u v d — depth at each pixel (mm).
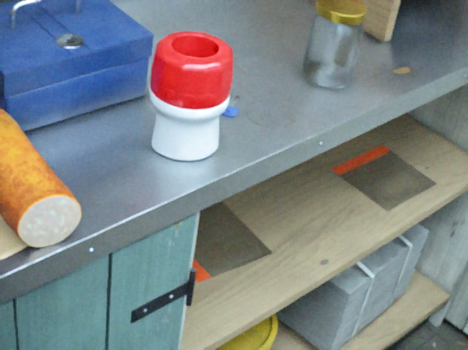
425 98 1173
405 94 1121
